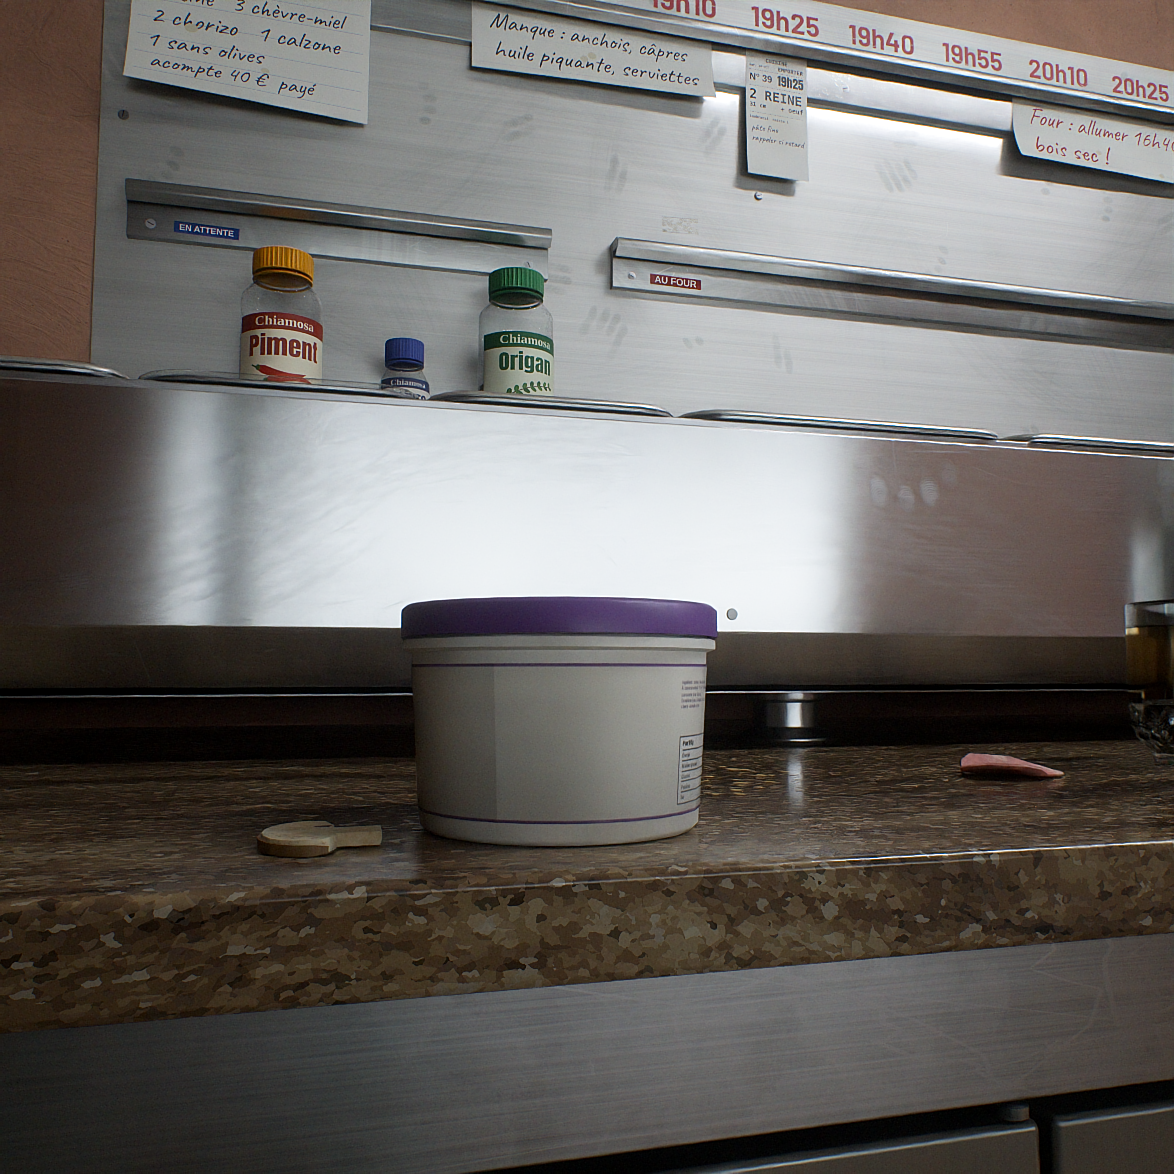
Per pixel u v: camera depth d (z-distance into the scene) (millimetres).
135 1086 268
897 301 1269
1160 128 1405
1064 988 347
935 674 752
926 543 723
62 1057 264
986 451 742
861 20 1299
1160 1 1439
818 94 1261
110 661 593
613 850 307
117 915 244
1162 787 474
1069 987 347
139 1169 267
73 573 572
